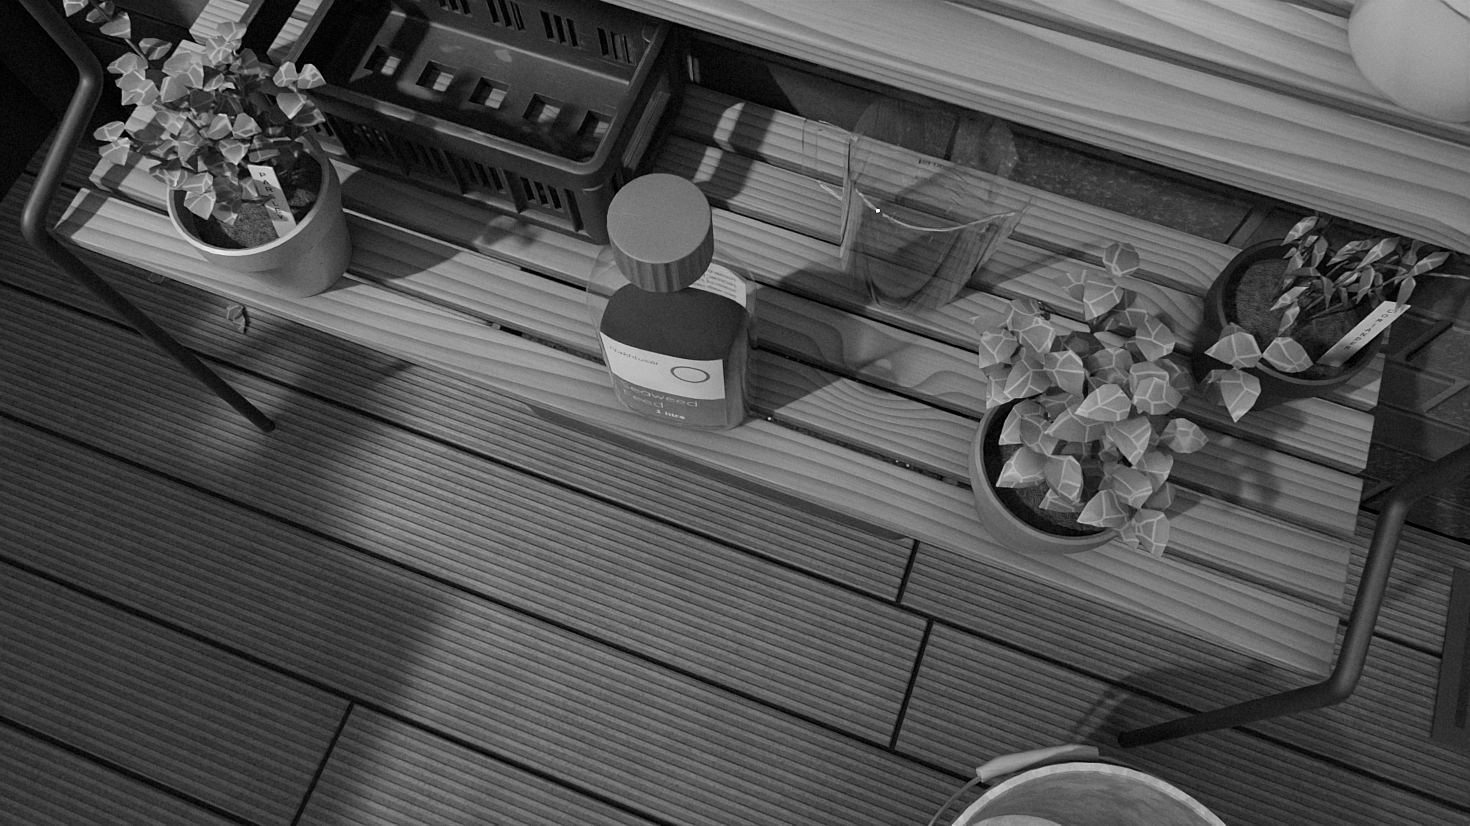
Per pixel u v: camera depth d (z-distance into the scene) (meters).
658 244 0.573
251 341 1.281
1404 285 0.637
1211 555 0.752
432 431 1.238
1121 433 0.562
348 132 0.821
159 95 0.640
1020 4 0.500
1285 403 0.792
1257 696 1.125
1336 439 0.782
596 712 1.125
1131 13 0.497
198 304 1.299
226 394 1.134
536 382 0.803
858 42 0.493
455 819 1.089
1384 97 0.480
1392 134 0.473
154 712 1.129
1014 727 1.116
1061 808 1.016
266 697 1.133
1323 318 0.732
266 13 0.800
